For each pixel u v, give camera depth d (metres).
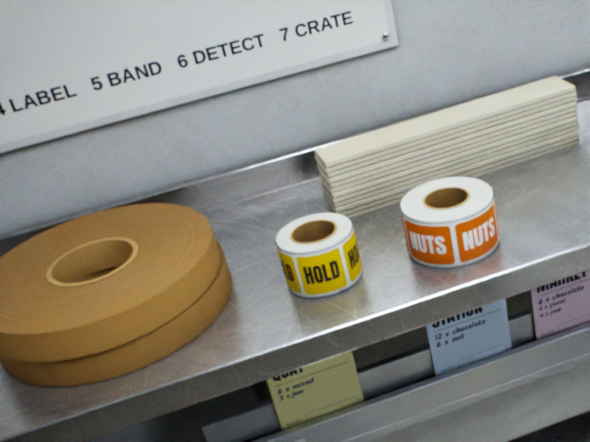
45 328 0.727
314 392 1.031
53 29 0.884
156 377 0.745
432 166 0.945
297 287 0.811
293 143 1.027
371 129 1.043
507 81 1.081
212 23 0.931
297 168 1.027
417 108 1.058
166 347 0.766
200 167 1.003
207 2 0.920
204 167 1.005
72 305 0.753
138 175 0.984
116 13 0.896
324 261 0.790
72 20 0.886
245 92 0.982
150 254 0.811
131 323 0.737
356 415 1.046
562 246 0.815
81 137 0.946
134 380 0.747
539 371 1.109
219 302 0.815
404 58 1.024
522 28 1.056
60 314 0.743
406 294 0.790
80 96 0.921
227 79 0.962
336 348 0.772
